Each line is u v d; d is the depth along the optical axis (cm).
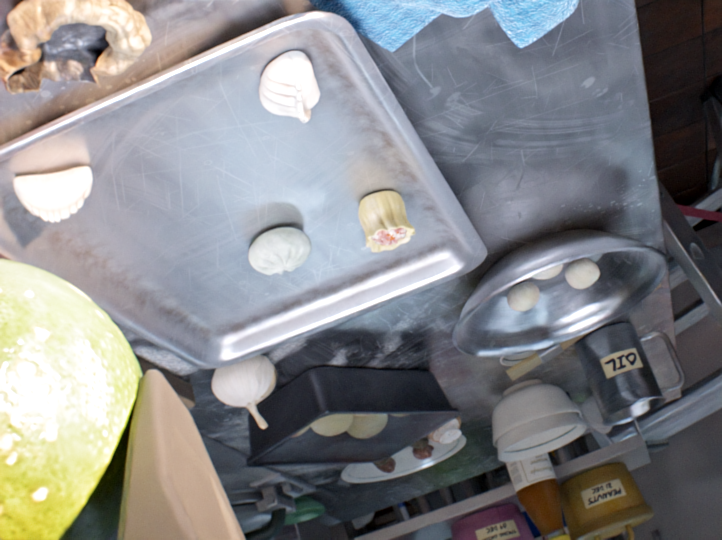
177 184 67.6
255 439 104.8
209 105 61.6
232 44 54.4
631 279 100.7
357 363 105.2
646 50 235.9
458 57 65.7
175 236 73.1
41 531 14.6
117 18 49.6
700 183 308.6
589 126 78.4
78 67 53.1
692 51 242.4
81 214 67.0
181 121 62.1
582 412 141.8
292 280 84.6
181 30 55.4
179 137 63.3
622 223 96.0
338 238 80.9
